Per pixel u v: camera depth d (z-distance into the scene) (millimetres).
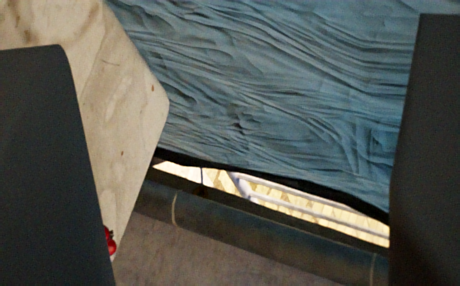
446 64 50
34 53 60
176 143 1205
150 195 1169
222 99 991
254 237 1101
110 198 469
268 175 1188
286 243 1083
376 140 921
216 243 1186
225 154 1150
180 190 1171
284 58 841
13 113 51
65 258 59
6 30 363
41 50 60
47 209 56
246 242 1108
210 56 904
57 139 60
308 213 2246
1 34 361
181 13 846
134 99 470
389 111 829
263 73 888
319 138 991
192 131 1123
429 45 53
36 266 52
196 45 899
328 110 904
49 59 59
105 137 451
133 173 486
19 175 50
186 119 1086
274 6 759
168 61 971
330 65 792
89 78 427
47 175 56
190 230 1154
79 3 406
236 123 1033
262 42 836
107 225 472
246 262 1160
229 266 1167
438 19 57
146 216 1219
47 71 58
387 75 767
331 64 790
